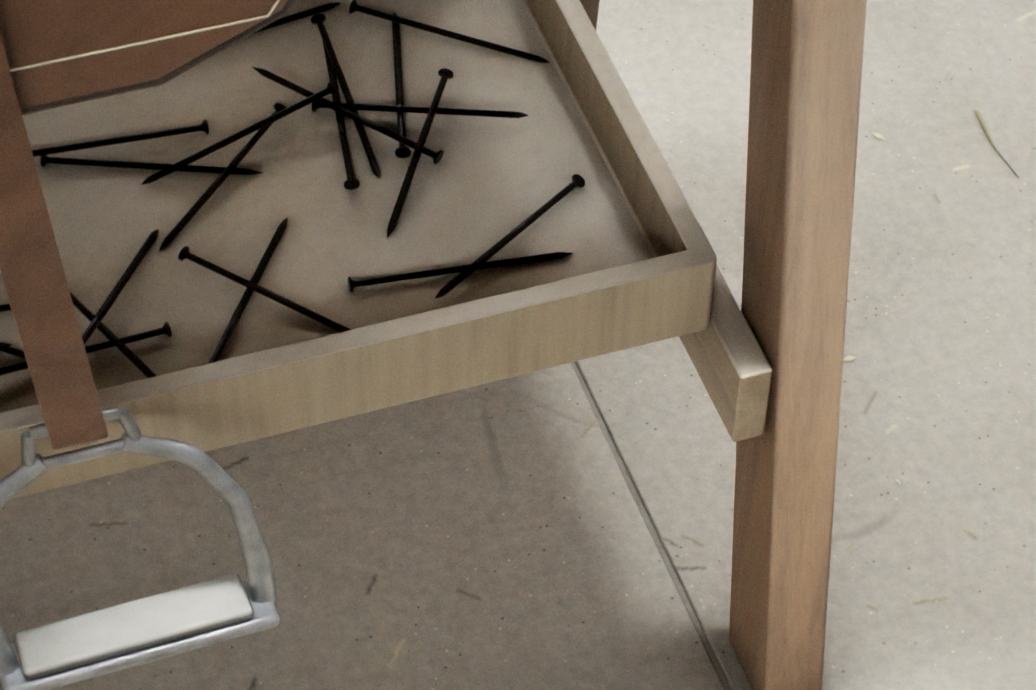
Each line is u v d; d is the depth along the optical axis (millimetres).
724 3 1959
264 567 1276
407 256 1390
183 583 1628
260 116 1453
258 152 1436
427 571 1635
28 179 1085
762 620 1518
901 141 1871
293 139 1443
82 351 1167
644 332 1359
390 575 1633
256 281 1373
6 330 1356
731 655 1598
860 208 1830
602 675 1589
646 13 1951
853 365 1742
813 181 1273
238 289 1374
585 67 1427
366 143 1432
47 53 1053
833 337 1355
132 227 1401
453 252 1392
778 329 1342
